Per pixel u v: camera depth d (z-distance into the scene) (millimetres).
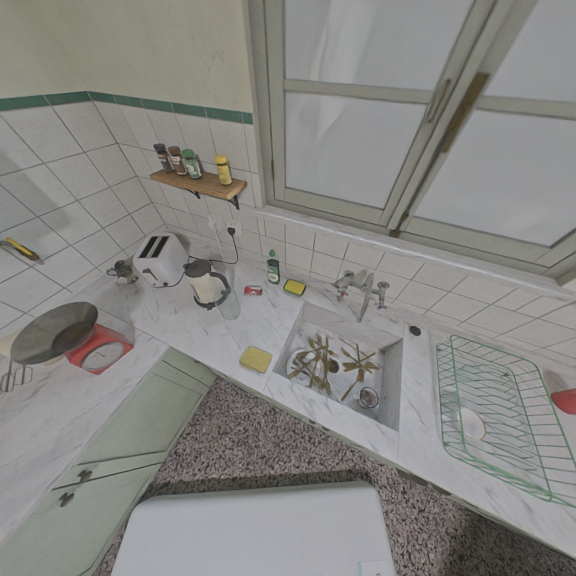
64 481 637
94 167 868
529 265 622
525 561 1026
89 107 797
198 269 848
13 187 689
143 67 633
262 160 727
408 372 806
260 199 819
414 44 418
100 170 891
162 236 1039
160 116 727
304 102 565
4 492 556
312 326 1165
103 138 865
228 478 1189
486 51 375
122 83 701
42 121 701
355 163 625
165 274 975
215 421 1370
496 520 968
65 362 787
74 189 832
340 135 588
